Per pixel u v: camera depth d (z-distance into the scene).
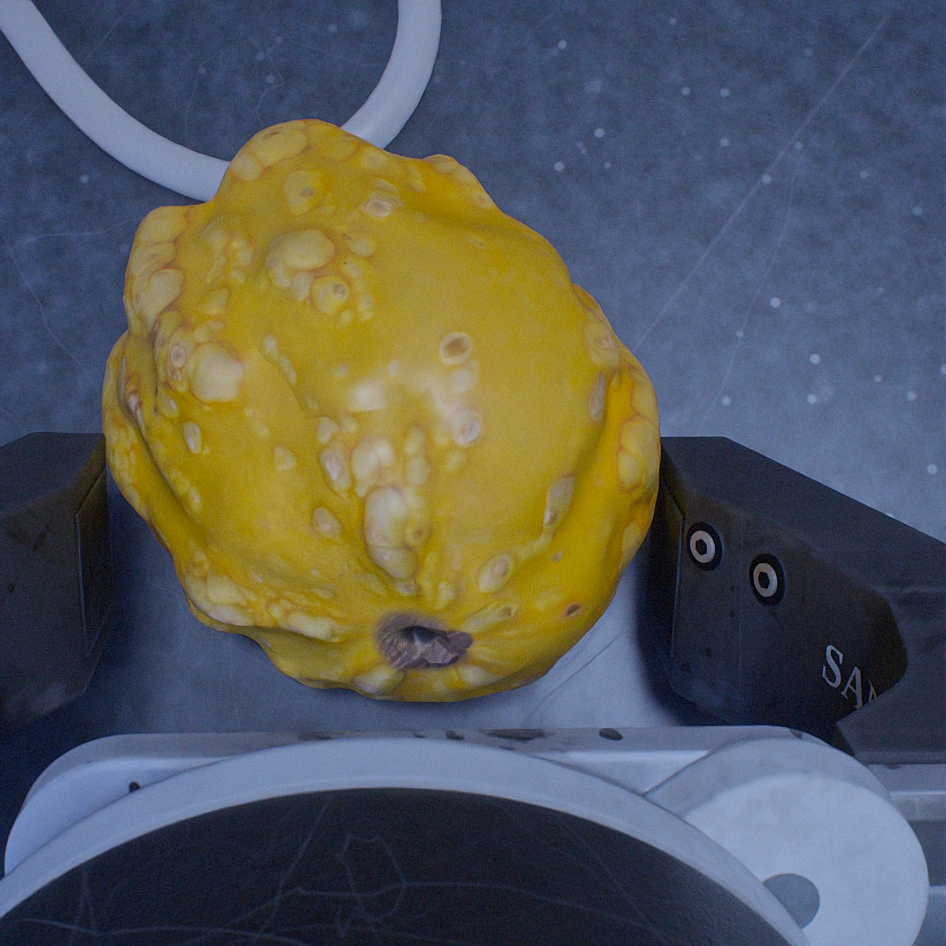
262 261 0.150
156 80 0.220
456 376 0.140
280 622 0.155
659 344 0.206
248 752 0.076
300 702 0.199
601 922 0.059
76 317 0.213
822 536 0.142
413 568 0.145
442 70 0.217
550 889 0.060
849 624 0.133
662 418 0.204
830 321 0.205
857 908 0.076
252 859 0.061
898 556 0.137
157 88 0.220
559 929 0.058
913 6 0.215
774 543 0.146
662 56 0.216
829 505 0.151
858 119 0.211
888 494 0.200
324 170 0.158
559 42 0.217
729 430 0.203
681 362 0.206
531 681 0.168
